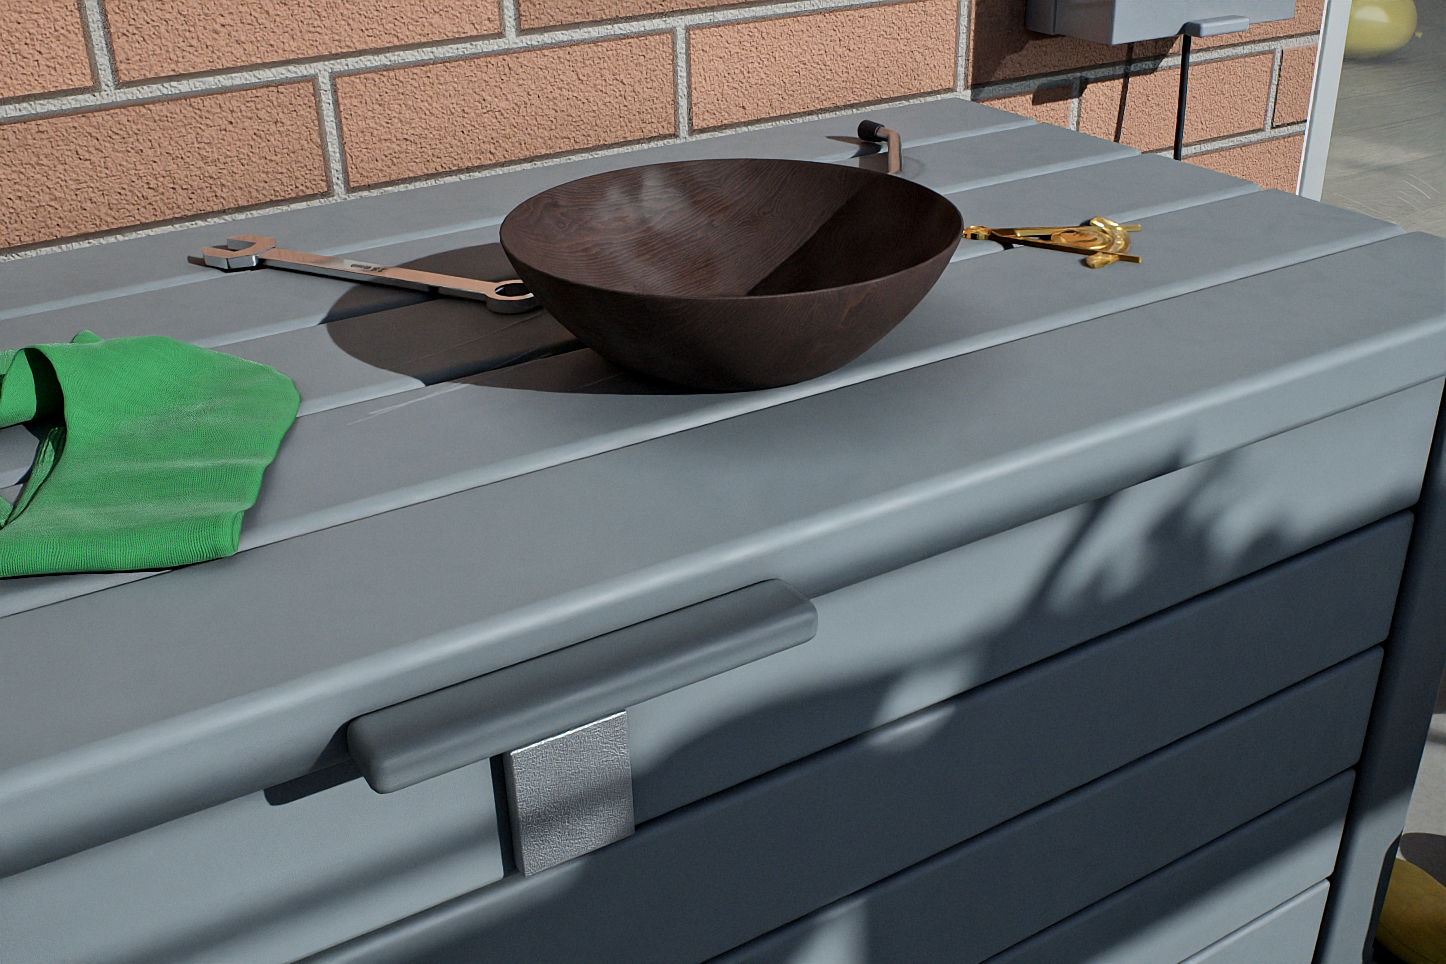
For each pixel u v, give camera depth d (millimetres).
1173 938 704
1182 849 675
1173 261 657
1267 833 713
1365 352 566
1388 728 726
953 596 520
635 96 889
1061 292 623
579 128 877
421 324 606
